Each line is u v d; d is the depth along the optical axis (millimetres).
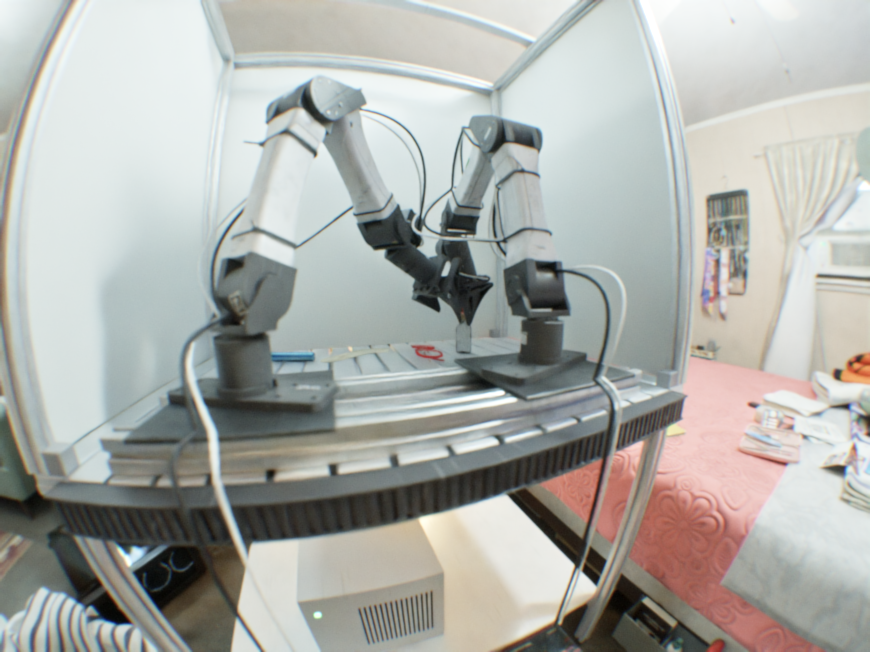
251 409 259
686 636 372
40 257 164
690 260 396
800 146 829
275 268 284
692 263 394
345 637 411
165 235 458
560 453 291
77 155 190
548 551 725
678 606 430
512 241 422
